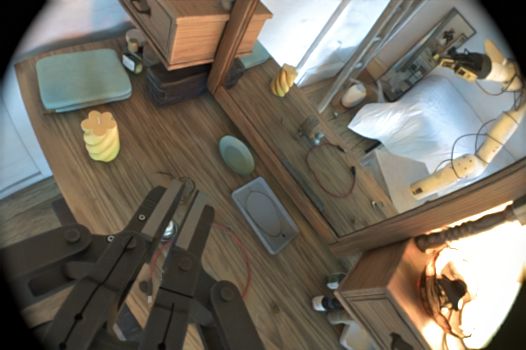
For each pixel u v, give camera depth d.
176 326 0.069
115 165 0.536
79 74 0.557
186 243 0.097
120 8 0.666
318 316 0.588
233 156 0.686
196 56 0.563
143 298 0.448
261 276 0.572
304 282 0.613
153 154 0.589
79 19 0.604
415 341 0.377
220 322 0.080
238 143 0.705
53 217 1.004
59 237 0.074
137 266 0.088
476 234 0.352
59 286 0.079
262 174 0.708
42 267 0.065
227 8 0.500
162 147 0.608
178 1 0.450
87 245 0.077
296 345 0.532
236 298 0.089
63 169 0.480
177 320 0.070
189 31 0.483
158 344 0.064
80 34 0.646
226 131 0.720
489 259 0.440
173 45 0.490
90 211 0.472
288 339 0.531
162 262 0.493
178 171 0.598
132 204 0.517
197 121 0.690
